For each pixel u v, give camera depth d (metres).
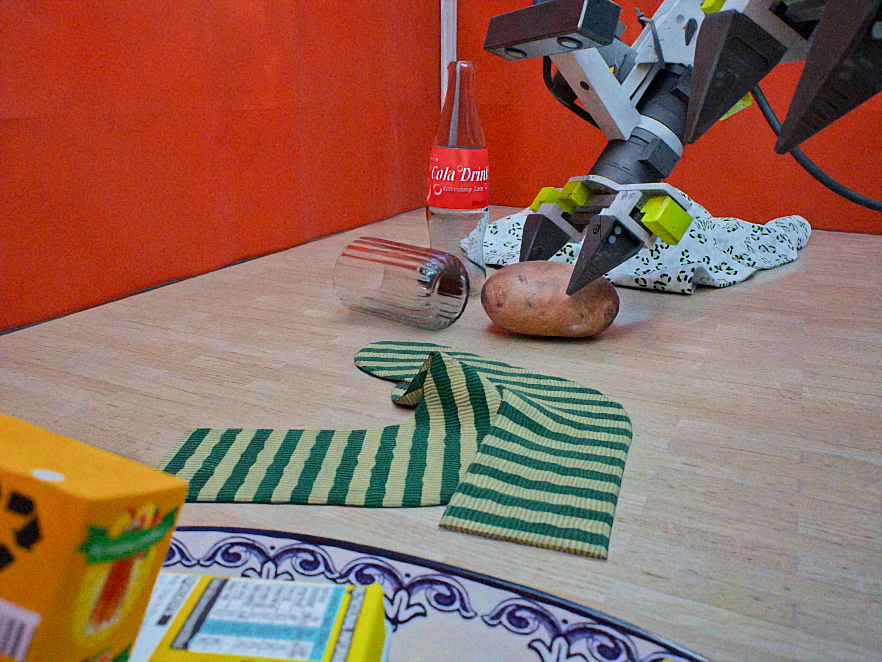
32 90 0.562
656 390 0.459
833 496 0.336
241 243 0.813
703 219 0.788
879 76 0.246
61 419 0.417
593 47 0.476
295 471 0.354
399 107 1.078
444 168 0.625
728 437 0.395
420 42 1.108
